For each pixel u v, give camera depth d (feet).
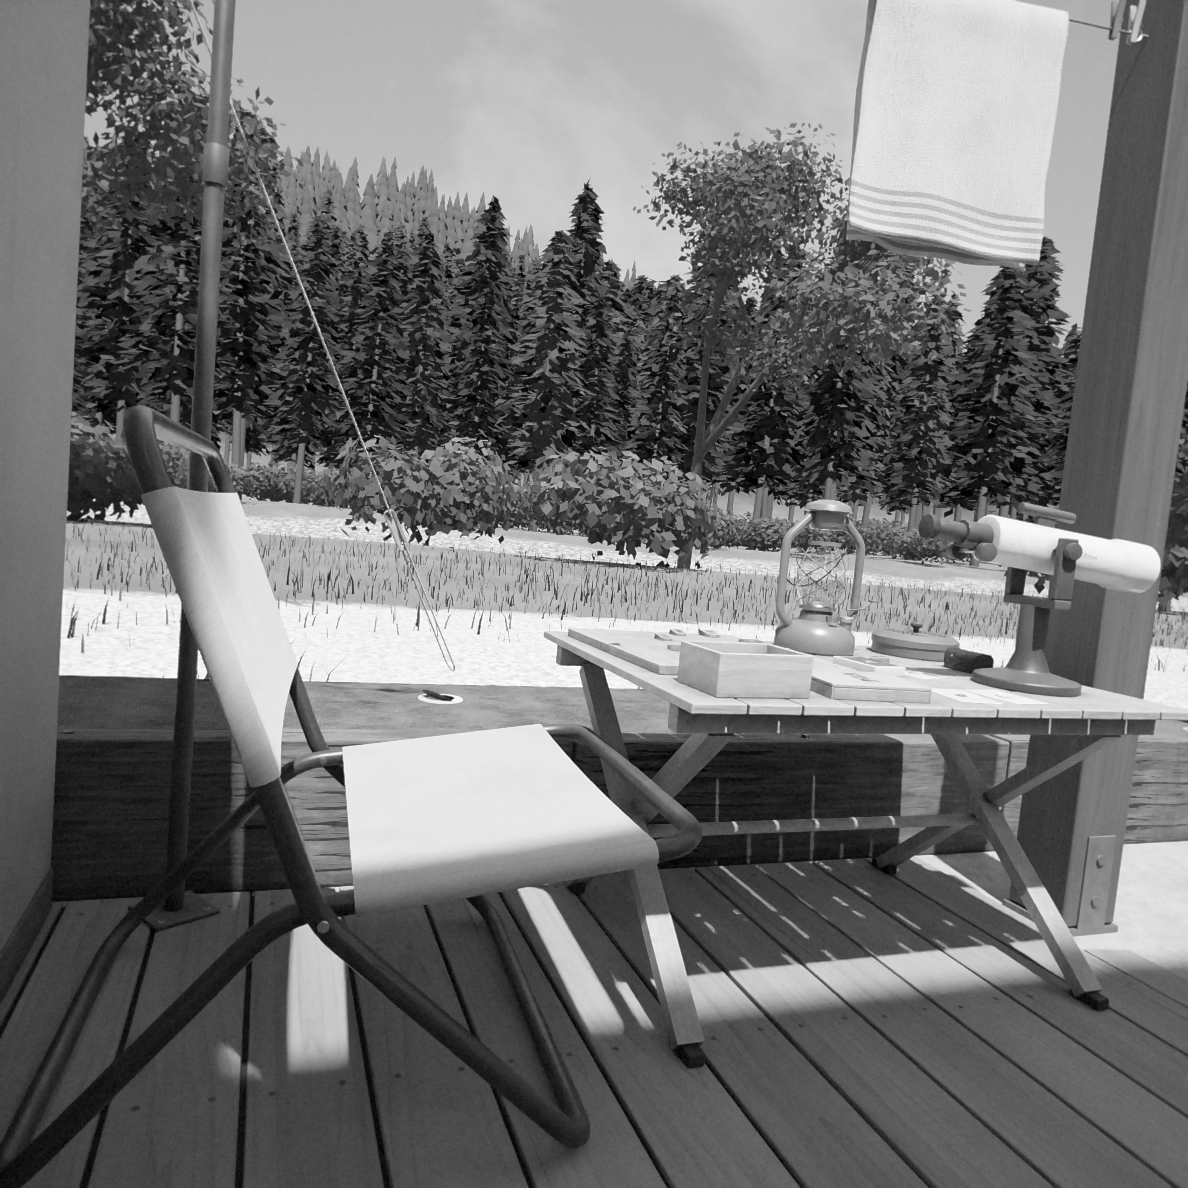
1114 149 4.818
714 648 3.532
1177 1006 4.108
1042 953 4.542
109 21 35.637
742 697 3.257
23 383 3.163
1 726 3.151
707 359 63.391
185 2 39.252
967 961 4.374
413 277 162.505
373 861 2.752
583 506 45.264
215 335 3.943
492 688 6.688
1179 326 4.688
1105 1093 3.369
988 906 5.098
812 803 5.603
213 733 4.456
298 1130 2.780
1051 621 5.023
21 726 3.407
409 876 2.603
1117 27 4.613
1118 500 4.680
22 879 3.550
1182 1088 3.449
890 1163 2.876
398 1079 3.073
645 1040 3.445
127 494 48.773
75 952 3.709
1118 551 4.202
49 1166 2.545
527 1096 2.628
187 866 3.813
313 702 5.677
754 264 55.420
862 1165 2.855
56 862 4.175
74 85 3.581
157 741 4.273
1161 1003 4.123
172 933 3.940
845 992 3.958
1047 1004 4.016
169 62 39.706
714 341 61.010
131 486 48.756
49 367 3.501
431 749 3.956
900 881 5.398
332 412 159.158
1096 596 4.761
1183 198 4.608
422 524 52.481
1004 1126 3.116
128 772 4.241
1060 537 4.116
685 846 2.814
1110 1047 3.700
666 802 3.144
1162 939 4.932
